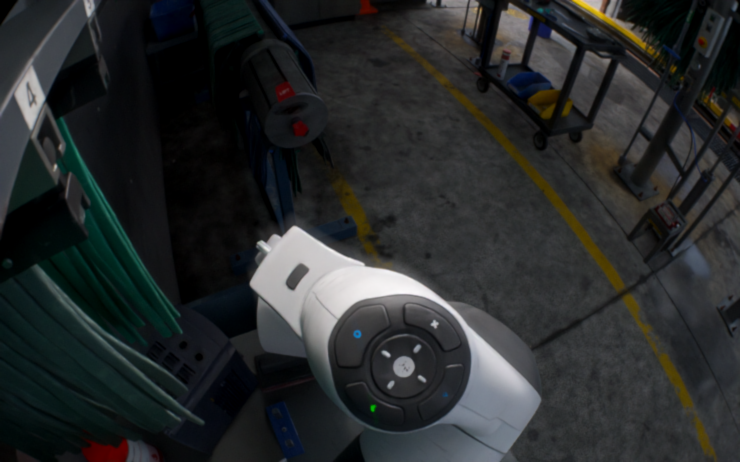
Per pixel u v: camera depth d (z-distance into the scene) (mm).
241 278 1782
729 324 1761
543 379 1598
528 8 1862
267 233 1923
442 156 2283
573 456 1411
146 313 373
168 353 485
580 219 2104
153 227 1555
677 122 1800
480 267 1886
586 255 1969
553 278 1877
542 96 2290
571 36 1692
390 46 3032
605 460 1393
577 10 4398
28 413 199
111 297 353
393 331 192
